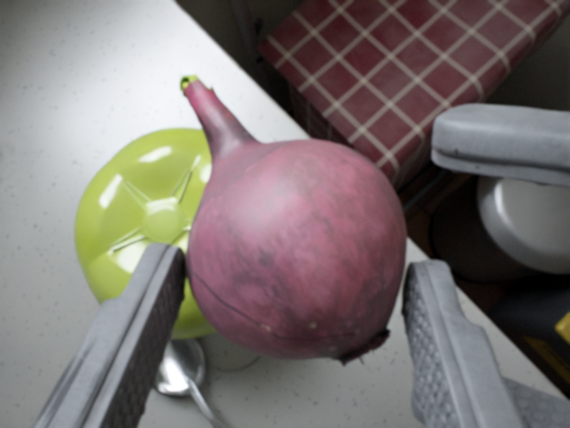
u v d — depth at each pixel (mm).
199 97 155
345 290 119
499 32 551
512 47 546
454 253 994
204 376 282
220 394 279
